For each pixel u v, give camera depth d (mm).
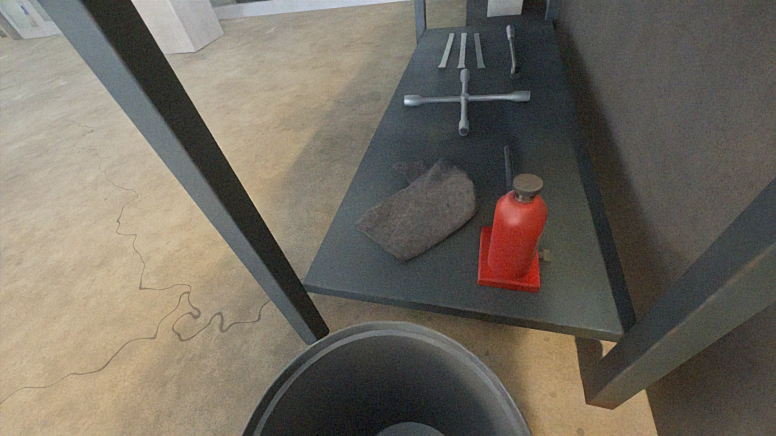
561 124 821
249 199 433
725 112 442
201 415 647
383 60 1826
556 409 571
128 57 272
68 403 703
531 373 616
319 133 1359
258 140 1391
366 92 1570
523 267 491
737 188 410
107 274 958
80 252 1045
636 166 677
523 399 589
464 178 644
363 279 579
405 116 959
